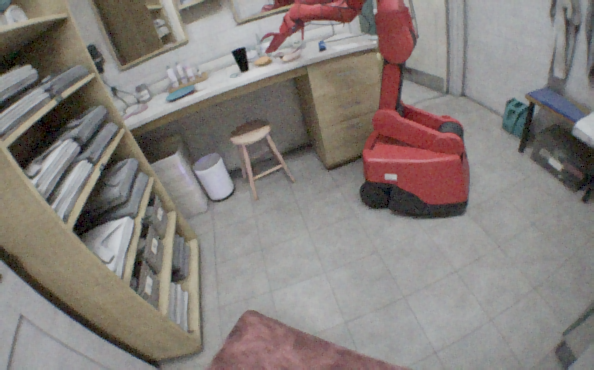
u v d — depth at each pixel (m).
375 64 1.604
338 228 1.599
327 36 1.874
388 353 0.994
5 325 0.442
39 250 0.613
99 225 1.064
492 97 2.093
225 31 1.700
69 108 1.023
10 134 0.489
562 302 0.855
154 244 1.177
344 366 0.798
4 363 0.369
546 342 0.766
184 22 1.591
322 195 1.849
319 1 1.329
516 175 1.522
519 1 1.377
